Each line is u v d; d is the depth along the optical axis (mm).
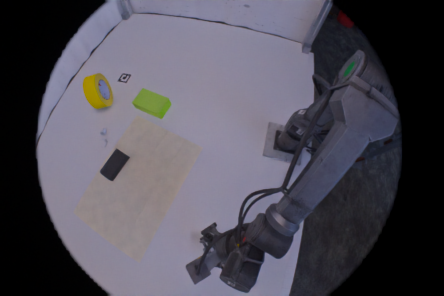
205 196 517
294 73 713
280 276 440
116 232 466
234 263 261
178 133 590
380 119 160
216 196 518
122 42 758
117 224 475
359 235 1107
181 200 510
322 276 1007
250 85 677
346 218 1156
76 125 588
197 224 487
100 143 566
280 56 749
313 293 962
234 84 676
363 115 166
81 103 624
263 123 616
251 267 241
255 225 261
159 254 452
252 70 708
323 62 1736
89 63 706
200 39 771
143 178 529
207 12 791
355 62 174
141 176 531
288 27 750
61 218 464
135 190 514
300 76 709
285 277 441
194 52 736
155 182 526
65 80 642
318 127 384
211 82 675
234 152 572
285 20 725
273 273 443
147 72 686
